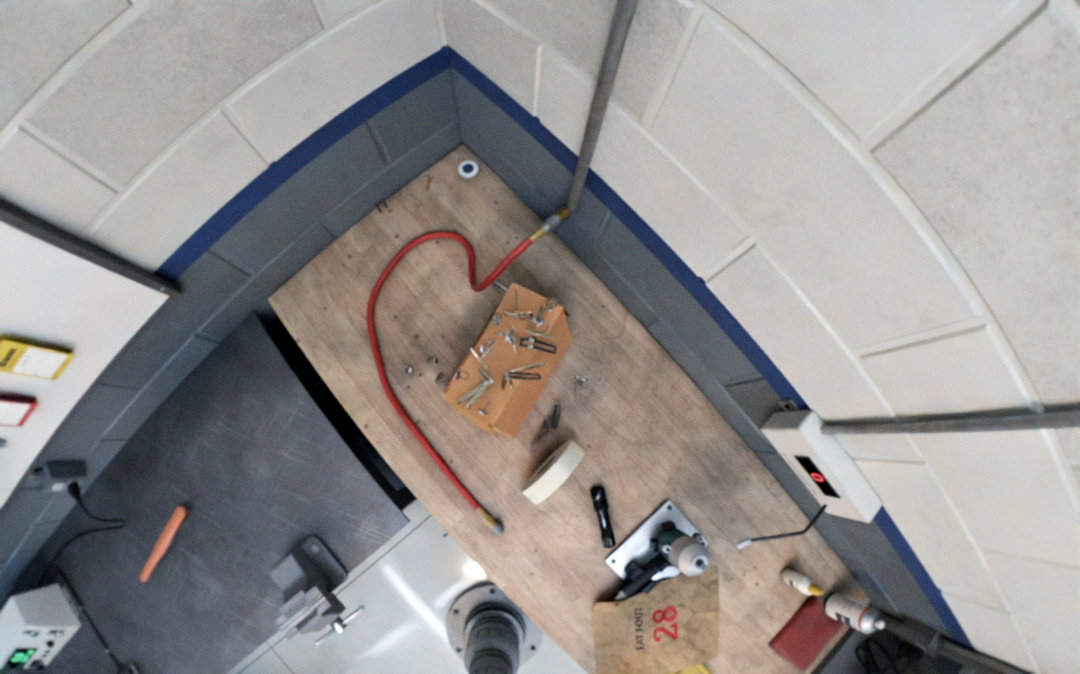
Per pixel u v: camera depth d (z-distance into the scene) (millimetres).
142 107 404
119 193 466
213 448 881
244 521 856
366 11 551
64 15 243
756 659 856
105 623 760
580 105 585
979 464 375
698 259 635
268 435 897
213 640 790
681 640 851
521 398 737
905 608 751
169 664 761
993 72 170
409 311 968
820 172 355
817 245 421
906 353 398
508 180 1018
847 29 237
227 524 851
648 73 440
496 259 1002
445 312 972
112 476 843
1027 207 202
